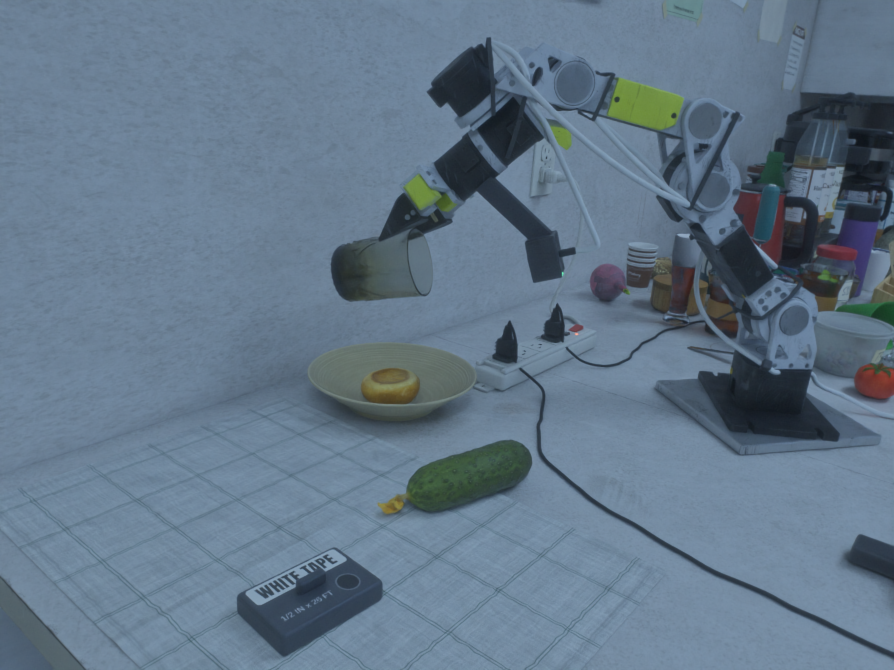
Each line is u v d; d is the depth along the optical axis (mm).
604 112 743
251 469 725
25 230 652
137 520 629
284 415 846
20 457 701
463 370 920
